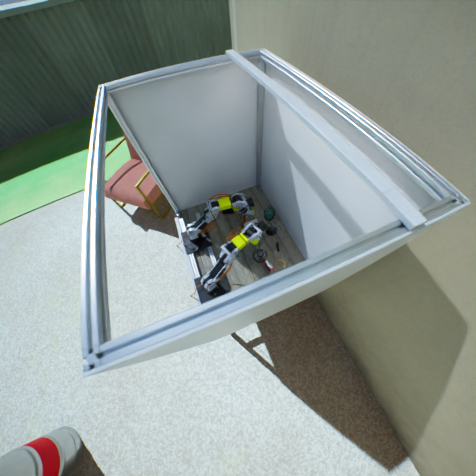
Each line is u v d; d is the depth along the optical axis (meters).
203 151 1.148
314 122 0.454
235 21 1.149
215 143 1.134
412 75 0.469
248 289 0.279
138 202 2.007
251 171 1.467
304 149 0.825
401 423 1.183
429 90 0.449
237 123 1.077
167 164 1.123
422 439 1.014
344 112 0.522
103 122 0.563
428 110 0.473
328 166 0.721
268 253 1.324
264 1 0.835
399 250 0.753
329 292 1.517
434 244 0.607
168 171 1.168
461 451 0.756
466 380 0.643
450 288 0.603
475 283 0.522
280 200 1.315
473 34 0.329
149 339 0.249
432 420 0.886
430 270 0.653
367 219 0.635
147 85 0.751
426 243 0.633
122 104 0.770
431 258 0.634
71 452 1.212
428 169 0.391
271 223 1.442
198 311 0.266
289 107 0.508
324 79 0.748
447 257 0.580
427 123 0.489
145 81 0.716
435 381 0.793
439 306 0.665
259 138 1.196
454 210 0.336
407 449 1.215
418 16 0.393
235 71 0.839
